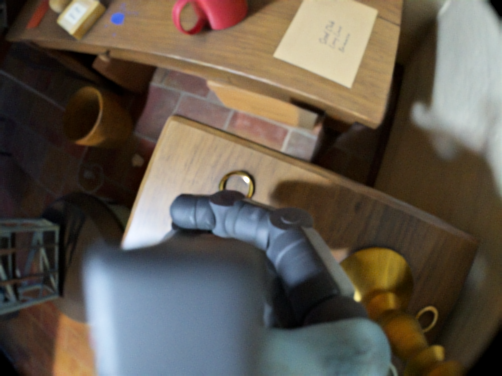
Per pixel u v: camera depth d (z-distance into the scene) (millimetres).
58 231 891
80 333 1194
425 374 79
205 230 183
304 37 348
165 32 392
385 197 249
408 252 236
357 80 330
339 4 344
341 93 333
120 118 1094
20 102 1470
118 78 1026
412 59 820
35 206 1327
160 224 285
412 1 569
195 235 176
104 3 435
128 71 1060
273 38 357
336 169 1047
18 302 641
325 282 93
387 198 249
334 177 260
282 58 350
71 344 1203
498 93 255
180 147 289
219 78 496
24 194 1361
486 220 238
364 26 334
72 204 913
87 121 1134
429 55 629
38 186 1334
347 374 57
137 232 289
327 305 84
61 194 1285
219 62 367
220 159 280
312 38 346
